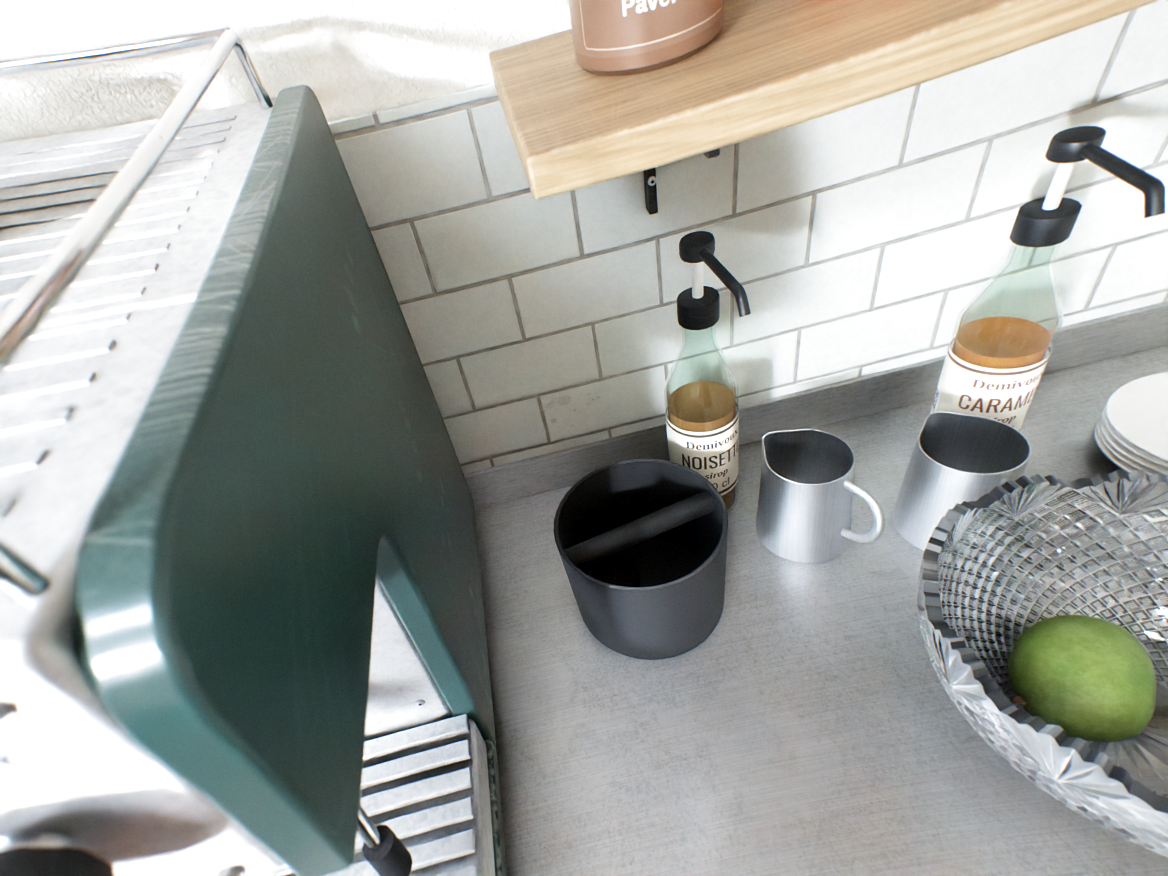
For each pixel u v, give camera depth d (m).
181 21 0.533
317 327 0.367
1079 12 0.398
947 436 0.712
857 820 0.559
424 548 0.489
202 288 0.292
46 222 0.394
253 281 0.297
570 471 0.856
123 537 0.189
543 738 0.644
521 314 0.708
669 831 0.573
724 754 0.606
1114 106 0.675
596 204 0.647
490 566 0.803
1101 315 0.827
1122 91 0.668
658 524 0.652
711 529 0.694
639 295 0.715
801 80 0.392
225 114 0.504
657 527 0.652
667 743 0.621
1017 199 0.717
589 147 0.394
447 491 0.643
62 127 0.567
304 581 0.270
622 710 0.649
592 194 0.640
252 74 0.485
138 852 0.241
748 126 0.401
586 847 0.576
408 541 0.447
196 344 0.257
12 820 0.215
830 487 0.659
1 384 0.270
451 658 0.501
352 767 0.278
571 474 0.860
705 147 0.405
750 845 0.558
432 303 0.686
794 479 0.767
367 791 0.563
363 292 0.499
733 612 0.701
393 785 0.562
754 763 0.597
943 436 0.713
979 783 0.566
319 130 0.500
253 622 0.224
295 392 0.310
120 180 0.278
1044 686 0.545
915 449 0.680
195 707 0.191
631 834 0.576
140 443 0.217
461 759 0.526
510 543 0.823
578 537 0.725
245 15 0.535
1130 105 0.678
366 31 0.548
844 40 0.409
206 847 0.248
